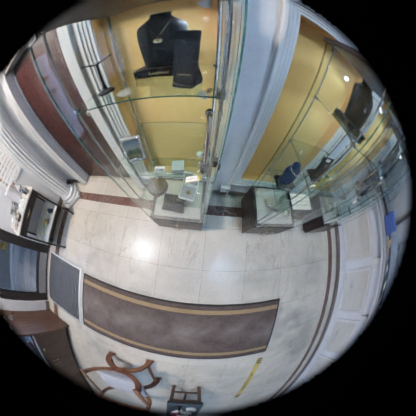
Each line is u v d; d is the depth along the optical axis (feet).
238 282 3.709
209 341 2.727
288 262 3.808
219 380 1.468
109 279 3.764
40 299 2.276
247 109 1.979
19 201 2.250
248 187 4.460
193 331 2.964
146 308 3.359
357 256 2.110
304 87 1.333
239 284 3.676
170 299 3.543
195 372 1.888
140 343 2.623
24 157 2.134
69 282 3.478
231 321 3.068
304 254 3.840
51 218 3.573
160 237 4.464
